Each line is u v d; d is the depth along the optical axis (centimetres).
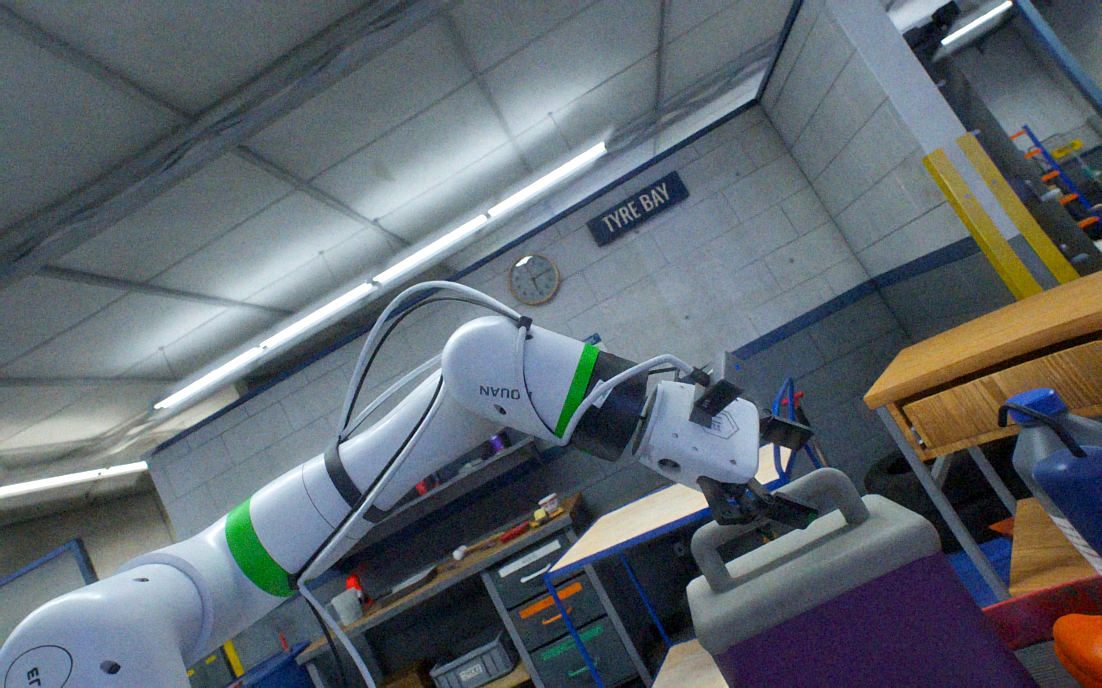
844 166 298.6
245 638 384.6
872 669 56.8
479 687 315.2
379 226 598.0
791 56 290.4
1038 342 133.2
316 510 70.8
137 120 336.3
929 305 293.0
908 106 235.8
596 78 547.3
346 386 383.3
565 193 782.1
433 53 406.2
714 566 64.5
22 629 54.3
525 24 426.4
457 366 58.6
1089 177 885.9
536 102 532.7
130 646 55.6
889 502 64.1
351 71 342.1
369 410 77.6
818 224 343.6
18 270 362.0
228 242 495.5
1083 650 55.2
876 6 239.8
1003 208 228.4
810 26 262.0
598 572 310.3
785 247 345.7
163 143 361.0
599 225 359.4
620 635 292.1
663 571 346.4
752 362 345.0
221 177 415.8
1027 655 67.5
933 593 56.3
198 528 393.9
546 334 60.8
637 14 485.4
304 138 421.1
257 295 612.5
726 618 59.0
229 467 392.9
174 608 60.9
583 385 57.7
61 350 524.0
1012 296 232.5
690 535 345.2
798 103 308.5
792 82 302.8
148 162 352.6
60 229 367.5
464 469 341.1
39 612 54.9
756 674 58.3
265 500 72.4
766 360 343.9
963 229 237.8
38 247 392.9
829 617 57.6
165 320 565.5
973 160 230.7
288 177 442.8
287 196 475.3
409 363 377.6
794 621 58.1
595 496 354.7
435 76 429.6
